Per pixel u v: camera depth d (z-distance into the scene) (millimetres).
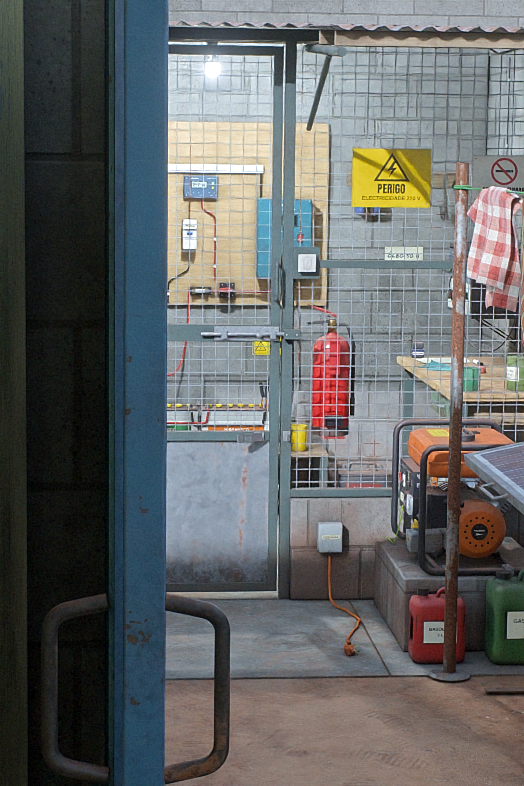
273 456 6666
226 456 6665
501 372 7569
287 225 6554
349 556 6712
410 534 6231
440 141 8495
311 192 8457
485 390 6963
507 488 4881
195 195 8372
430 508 6070
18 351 2037
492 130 8400
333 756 4992
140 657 1341
